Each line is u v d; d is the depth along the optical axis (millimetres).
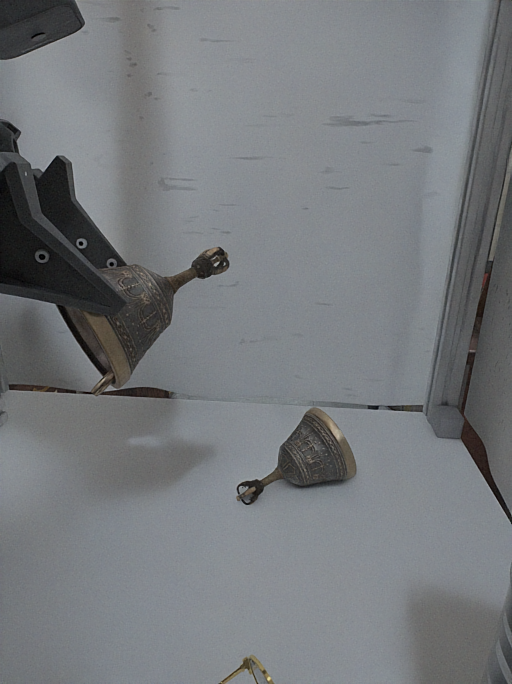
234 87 484
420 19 451
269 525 402
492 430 495
